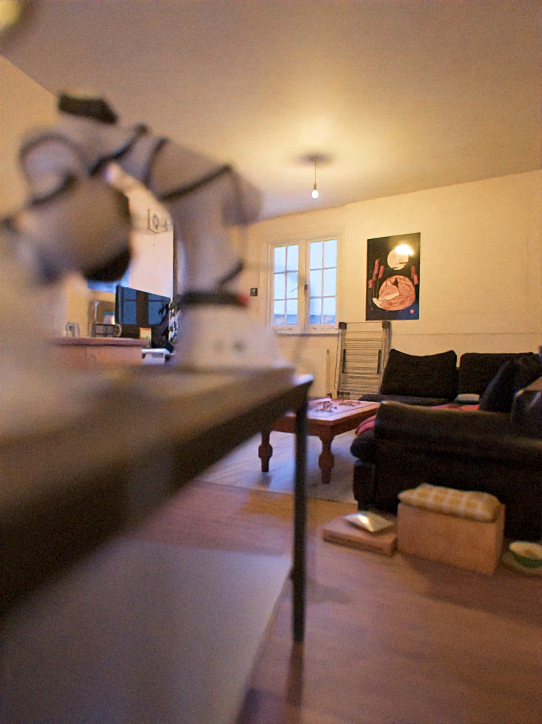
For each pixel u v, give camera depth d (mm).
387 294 5018
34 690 815
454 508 1747
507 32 2373
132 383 557
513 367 2182
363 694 1119
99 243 582
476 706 1081
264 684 1149
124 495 325
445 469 2142
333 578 1694
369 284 5136
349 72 2755
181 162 749
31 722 744
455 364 4395
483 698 1106
